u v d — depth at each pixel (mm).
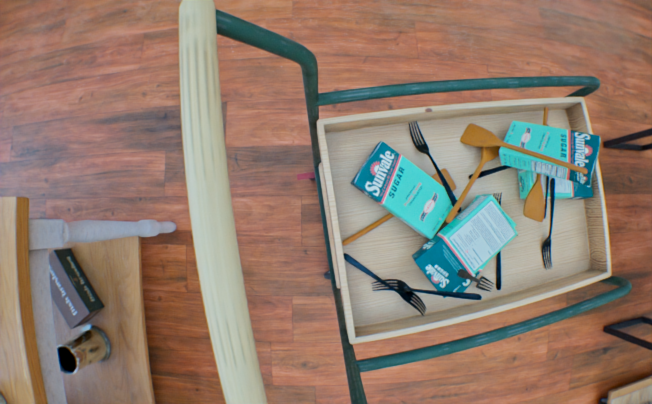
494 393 1150
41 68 1228
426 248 517
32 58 1231
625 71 1234
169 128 1208
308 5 1239
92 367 958
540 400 1146
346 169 596
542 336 1163
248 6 1238
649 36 1250
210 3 224
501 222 492
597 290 1173
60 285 886
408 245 589
